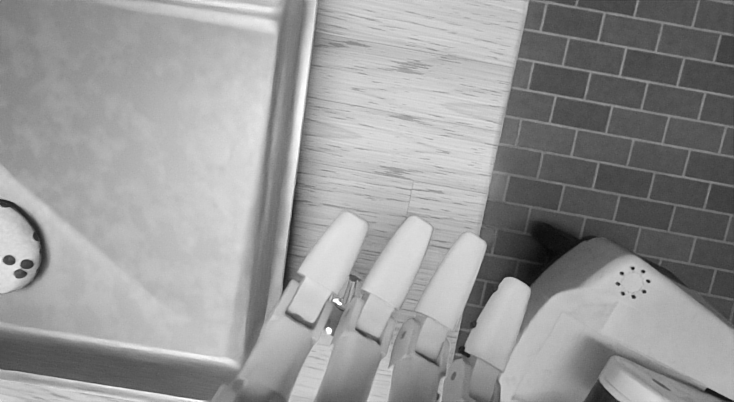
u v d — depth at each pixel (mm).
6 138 264
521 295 142
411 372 122
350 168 261
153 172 264
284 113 246
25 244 260
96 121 261
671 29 1108
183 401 257
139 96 259
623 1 1105
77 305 275
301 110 236
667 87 1125
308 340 113
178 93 258
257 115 258
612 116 1137
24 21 256
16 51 258
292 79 237
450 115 255
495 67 251
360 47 252
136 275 271
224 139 260
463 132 256
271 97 256
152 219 267
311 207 264
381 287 130
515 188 1167
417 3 249
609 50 1119
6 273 259
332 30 252
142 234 268
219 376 270
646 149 1144
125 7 253
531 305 908
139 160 263
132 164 264
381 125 257
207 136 260
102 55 257
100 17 254
